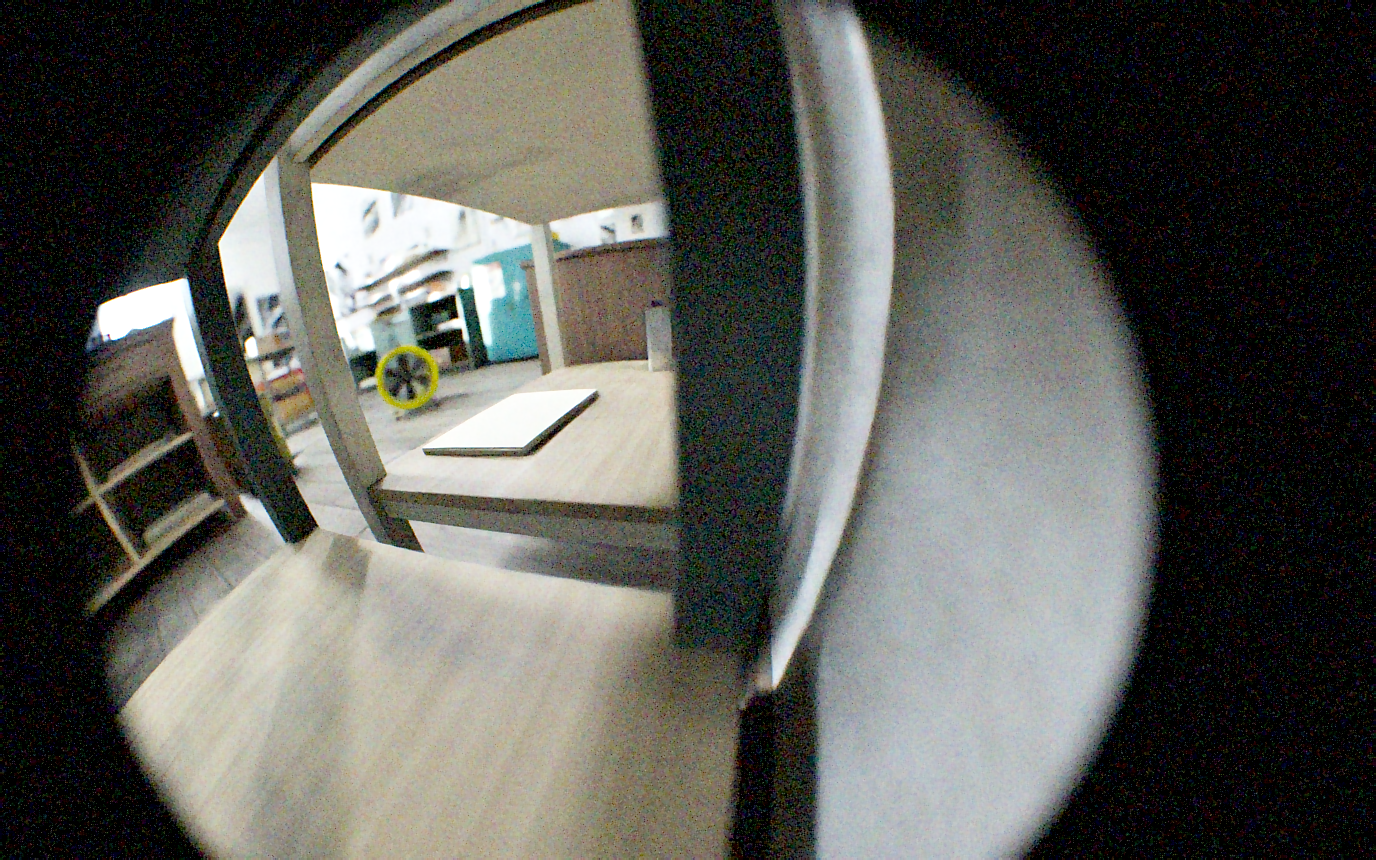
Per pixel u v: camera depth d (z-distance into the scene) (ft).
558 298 3.106
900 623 0.324
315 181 0.768
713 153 0.224
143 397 1.735
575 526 1.151
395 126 0.672
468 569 0.913
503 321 9.681
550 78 0.642
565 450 1.414
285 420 7.690
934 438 0.282
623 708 0.540
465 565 0.929
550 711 0.544
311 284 0.899
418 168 1.058
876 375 0.420
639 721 0.515
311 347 0.982
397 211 9.377
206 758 0.302
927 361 0.281
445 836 0.334
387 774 0.412
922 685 0.248
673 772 0.429
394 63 0.373
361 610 0.781
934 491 0.283
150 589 1.683
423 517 1.389
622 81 0.700
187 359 8.279
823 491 0.695
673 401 0.390
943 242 0.197
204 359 0.659
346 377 1.179
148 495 2.279
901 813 0.193
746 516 0.444
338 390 1.150
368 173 0.918
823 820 0.348
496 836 0.344
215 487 2.828
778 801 0.578
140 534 2.120
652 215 8.225
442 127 0.792
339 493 3.149
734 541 0.472
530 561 1.912
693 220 0.271
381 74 0.395
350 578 0.903
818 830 0.348
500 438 1.521
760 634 1.121
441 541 2.166
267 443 0.972
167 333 1.588
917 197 0.210
